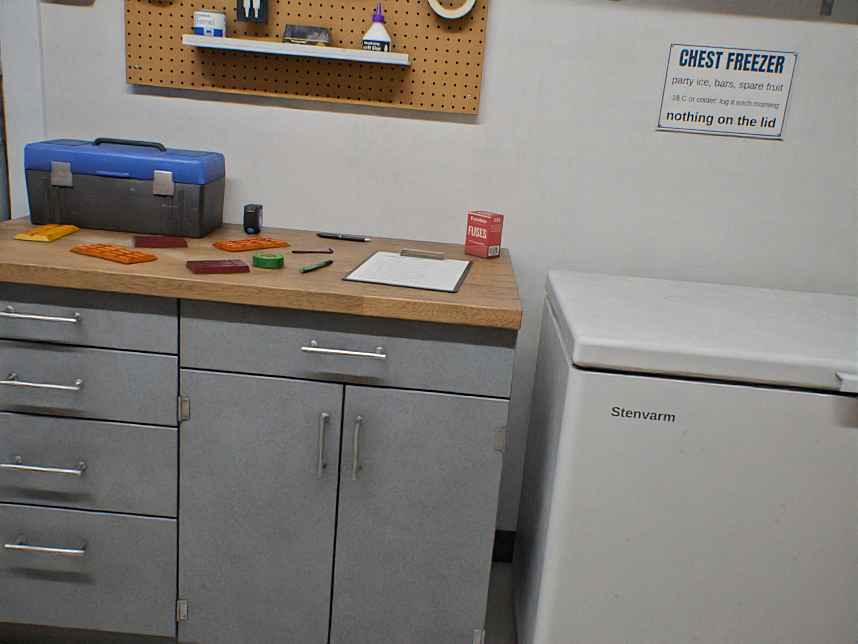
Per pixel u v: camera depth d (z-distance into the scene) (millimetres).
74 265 1566
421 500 1662
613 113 2027
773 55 1969
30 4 2016
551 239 2117
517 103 2032
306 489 1670
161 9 1994
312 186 2113
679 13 1960
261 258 1666
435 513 1668
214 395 1626
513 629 2077
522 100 2030
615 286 1920
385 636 1751
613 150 2050
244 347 1596
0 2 2019
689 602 1618
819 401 1497
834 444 1517
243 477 1670
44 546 1735
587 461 1552
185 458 1665
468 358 1578
